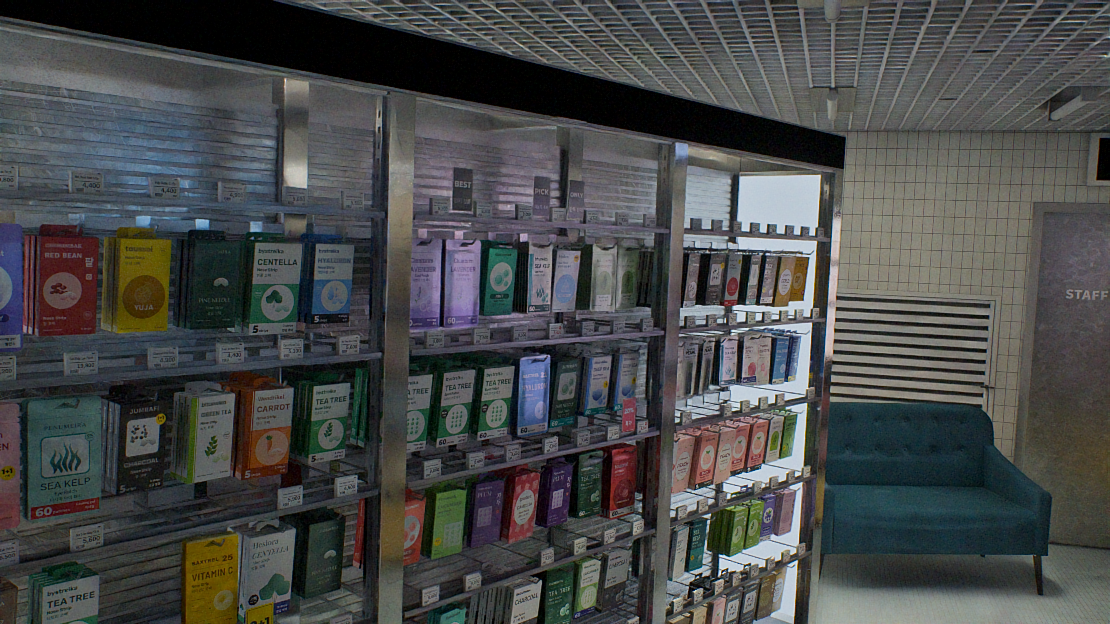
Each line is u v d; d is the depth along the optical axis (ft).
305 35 5.347
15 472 4.638
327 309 5.887
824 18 10.420
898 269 19.481
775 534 10.565
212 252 5.256
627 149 11.483
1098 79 13.147
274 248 5.542
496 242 6.956
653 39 11.791
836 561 17.433
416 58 5.942
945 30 10.584
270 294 5.583
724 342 9.406
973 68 12.753
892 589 16.093
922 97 15.229
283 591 5.854
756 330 10.388
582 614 8.083
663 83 14.789
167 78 7.240
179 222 6.093
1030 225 18.720
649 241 9.847
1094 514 18.778
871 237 19.592
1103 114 16.436
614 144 11.291
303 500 5.656
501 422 7.142
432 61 6.039
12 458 4.621
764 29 10.880
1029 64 12.310
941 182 19.138
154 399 4.988
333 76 5.505
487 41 12.138
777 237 9.497
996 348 19.031
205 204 4.994
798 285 10.397
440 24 11.332
